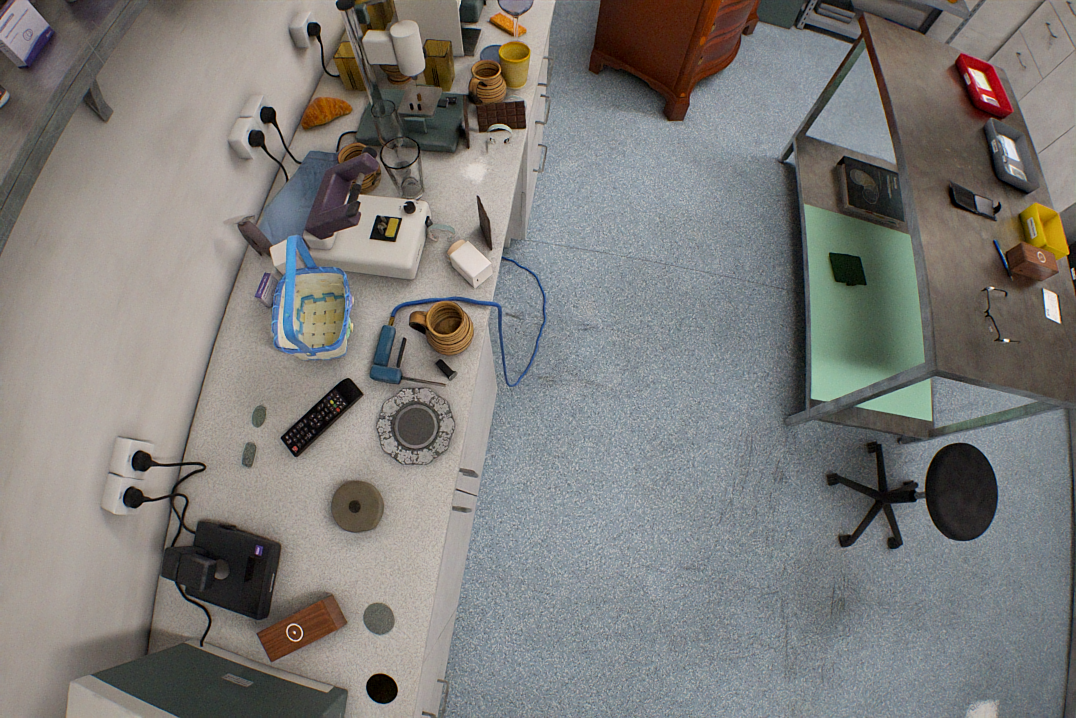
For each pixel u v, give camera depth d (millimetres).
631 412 1931
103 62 427
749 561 1769
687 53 1935
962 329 1057
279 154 1187
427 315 965
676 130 2285
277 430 1013
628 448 1895
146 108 712
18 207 375
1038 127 2048
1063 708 1482
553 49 2442
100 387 743
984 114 1264
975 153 1214
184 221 894
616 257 2102
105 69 599
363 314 1076
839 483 1833
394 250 1032
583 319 2031
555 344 2006
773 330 2008
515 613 1745
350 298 1008
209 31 802
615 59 2241
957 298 1080
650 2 1839
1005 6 2033
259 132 988
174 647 814
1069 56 1766
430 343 1008
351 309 1080
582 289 2065
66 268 629
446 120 1164
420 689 1028
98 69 424
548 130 2286
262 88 1035
